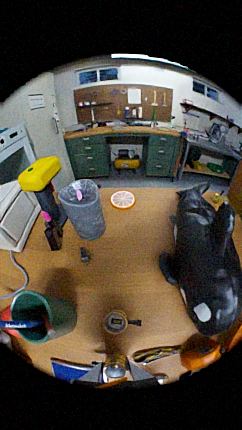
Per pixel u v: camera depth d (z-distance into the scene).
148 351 0.129
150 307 0.184
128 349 0.135
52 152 1.217
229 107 1.004
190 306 0.150
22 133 0.636
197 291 0.146
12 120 0.571
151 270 0.229
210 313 0.114
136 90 1.243
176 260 0.209
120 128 1.469
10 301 0.171
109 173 2.128
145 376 0.056
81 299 0.196
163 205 0.342
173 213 0.321
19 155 0.824
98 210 0.228
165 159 1.799
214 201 0.336
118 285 0.213
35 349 0.111
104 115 1.642
